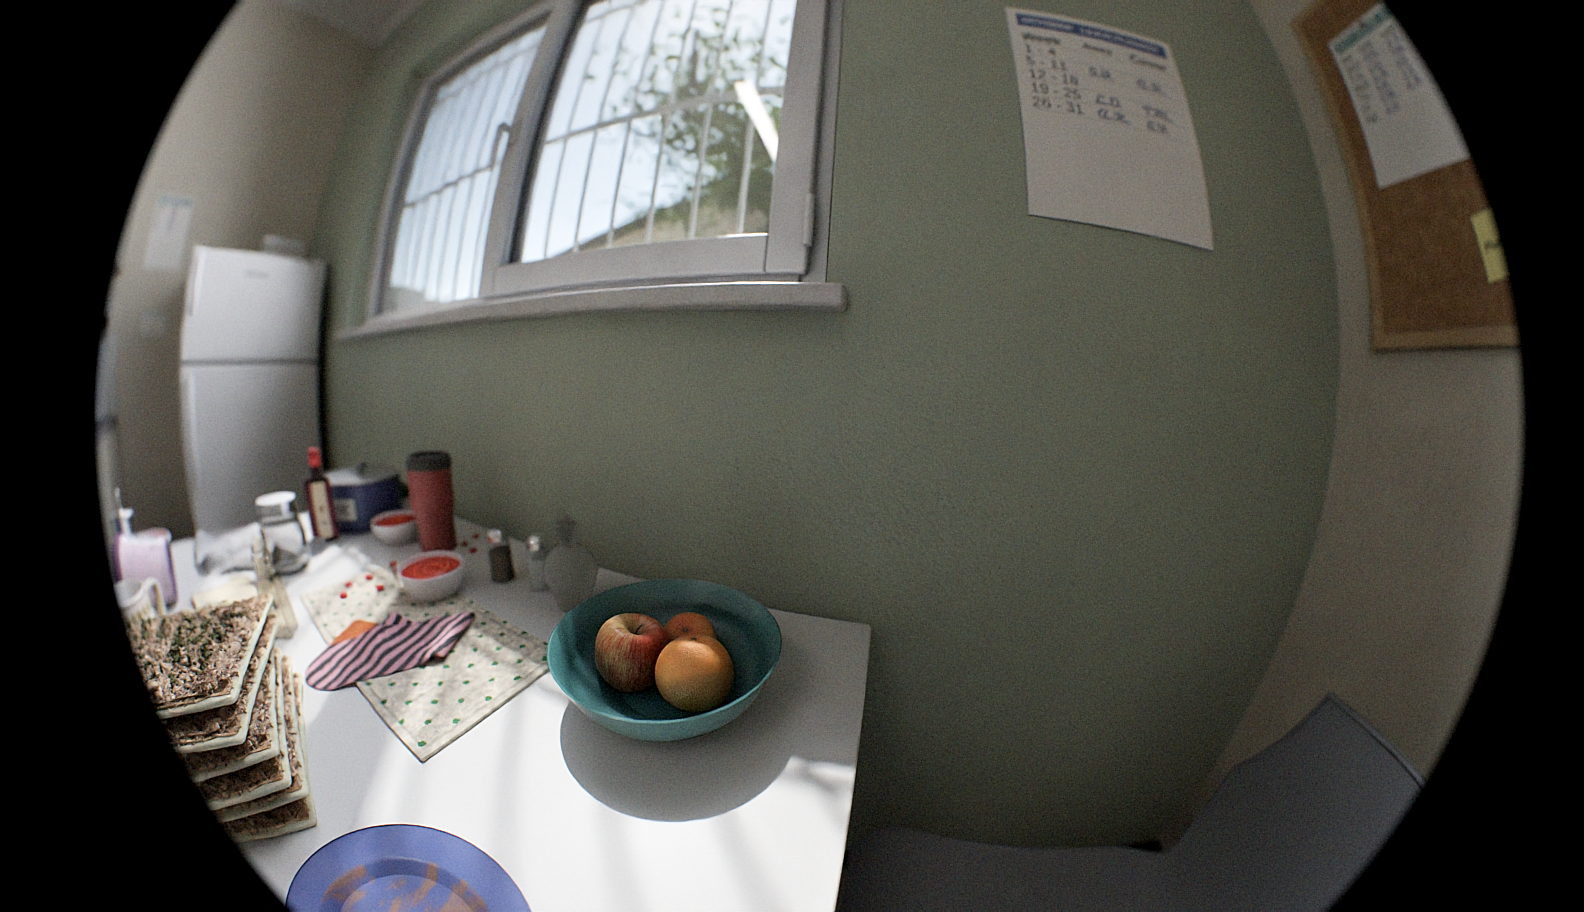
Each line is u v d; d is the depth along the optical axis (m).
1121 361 0.416
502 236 0.650
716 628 0.425
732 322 0.512
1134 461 0.422
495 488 0.638
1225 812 0.179
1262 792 0.151
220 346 0.404
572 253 0.606
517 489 0.623
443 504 0.499
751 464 0.523
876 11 0.426
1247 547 0.385
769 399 0.511
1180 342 0.395
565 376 0.576
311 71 0.511
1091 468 0.435
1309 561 0.350
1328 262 0.305
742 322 0.509
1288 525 0.364
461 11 0.617
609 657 0.303
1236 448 0.384
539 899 0.107
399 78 0.698
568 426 0.583
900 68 0.432
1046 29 0.374
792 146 0.515
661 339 0.535
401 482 0.669
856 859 0.330
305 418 0.754
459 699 0.245
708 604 0.441
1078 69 0.375
